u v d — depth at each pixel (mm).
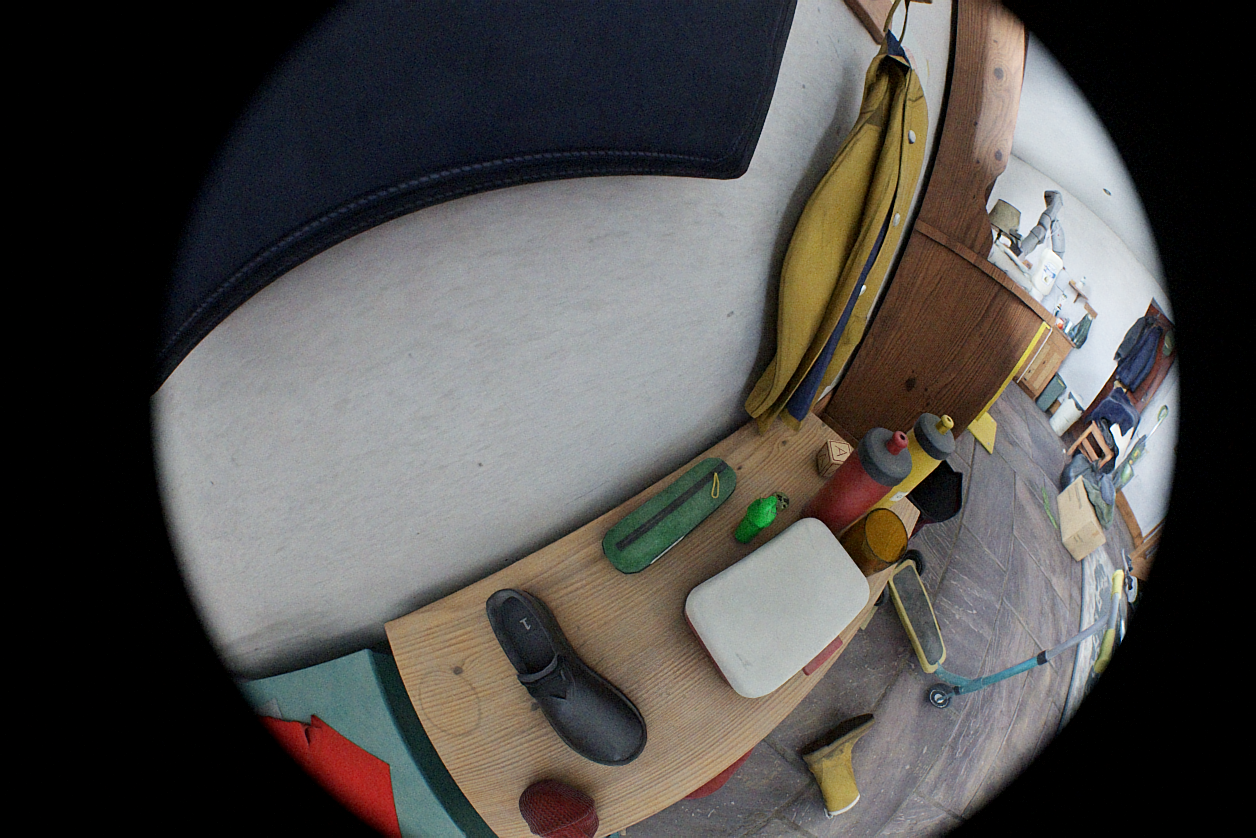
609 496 420
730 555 351
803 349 341
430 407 170
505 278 158
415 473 187
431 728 135
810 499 378
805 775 307
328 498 132
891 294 717
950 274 537
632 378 293
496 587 288
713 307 303
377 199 53
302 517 115
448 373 167
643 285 230
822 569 268
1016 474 986
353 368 117
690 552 352
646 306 247
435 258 122
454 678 194
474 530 274
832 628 220
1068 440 1258
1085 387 1075
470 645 229
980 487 941
